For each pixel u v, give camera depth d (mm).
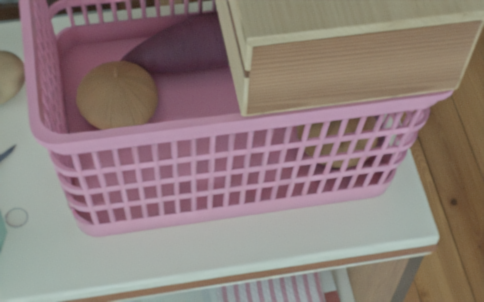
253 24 629
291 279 1122
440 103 2111
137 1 1329
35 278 821
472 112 2101
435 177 2002
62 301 824
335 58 660
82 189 760
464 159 2031
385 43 656
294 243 853
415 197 886
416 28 649
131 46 963
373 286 1047
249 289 1113
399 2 646
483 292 1860
